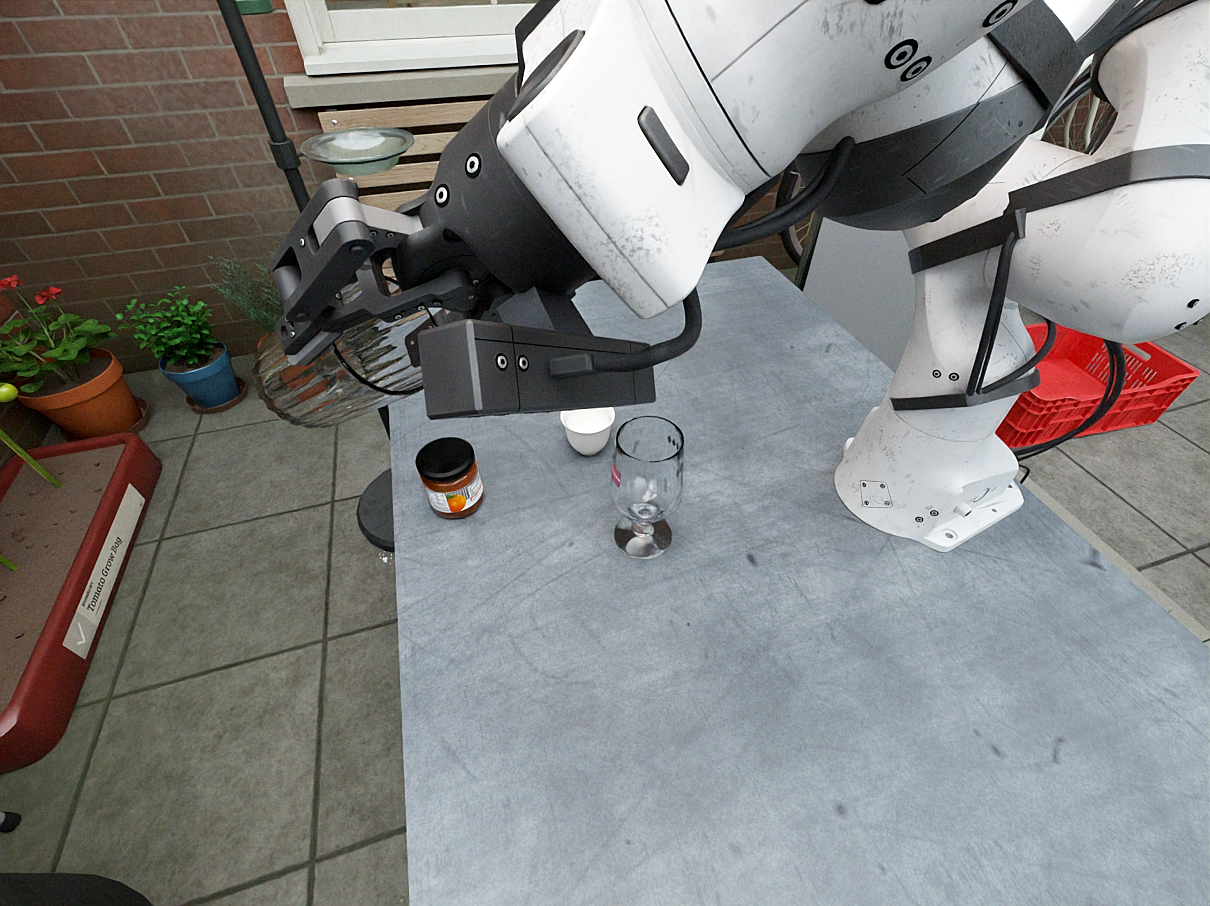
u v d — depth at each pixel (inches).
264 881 38.54
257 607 53.71
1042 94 8.68
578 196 5.30
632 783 17.89
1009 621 22.01
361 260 7.85
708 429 30.15
